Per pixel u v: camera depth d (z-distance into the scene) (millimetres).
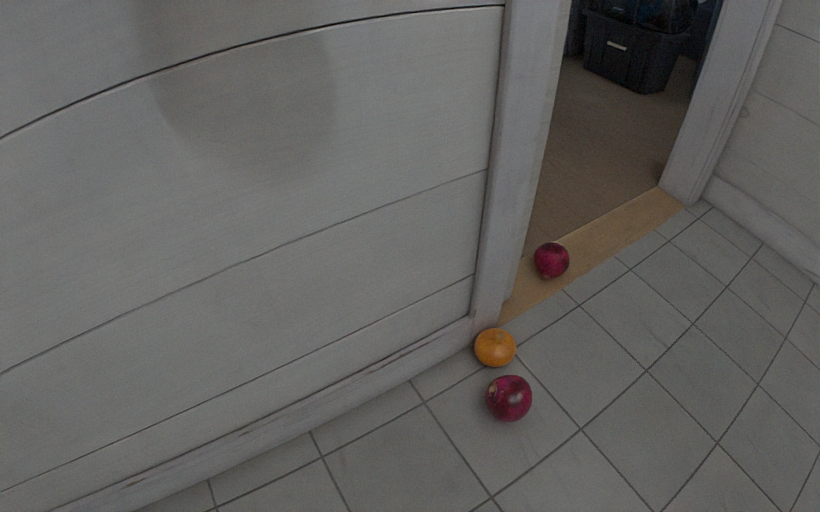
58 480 389
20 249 228
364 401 668
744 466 536
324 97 310
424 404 672
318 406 595
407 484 573
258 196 336
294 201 361
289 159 330
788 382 640
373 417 655
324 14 264
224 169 301
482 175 484
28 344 273
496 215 524
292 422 585
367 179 392
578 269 892
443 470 588
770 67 759
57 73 184
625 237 971
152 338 360
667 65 1674
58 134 206
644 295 832
